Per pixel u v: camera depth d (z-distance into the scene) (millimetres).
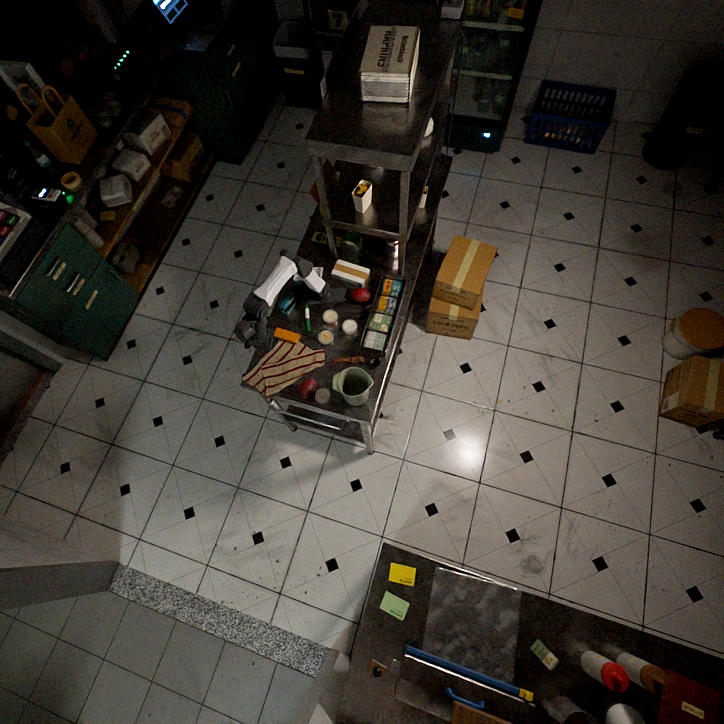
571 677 1427
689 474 2446
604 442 2552
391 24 1672
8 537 2294
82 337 2722
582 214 3159
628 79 3176
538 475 2518
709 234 3002
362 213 1845
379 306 1957
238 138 3413
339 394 1867
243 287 3193
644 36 2916
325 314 1981
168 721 2237
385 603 1554
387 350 1902
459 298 2559
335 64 1583
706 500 2389
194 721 2226
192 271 3290
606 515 2407
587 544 2362
